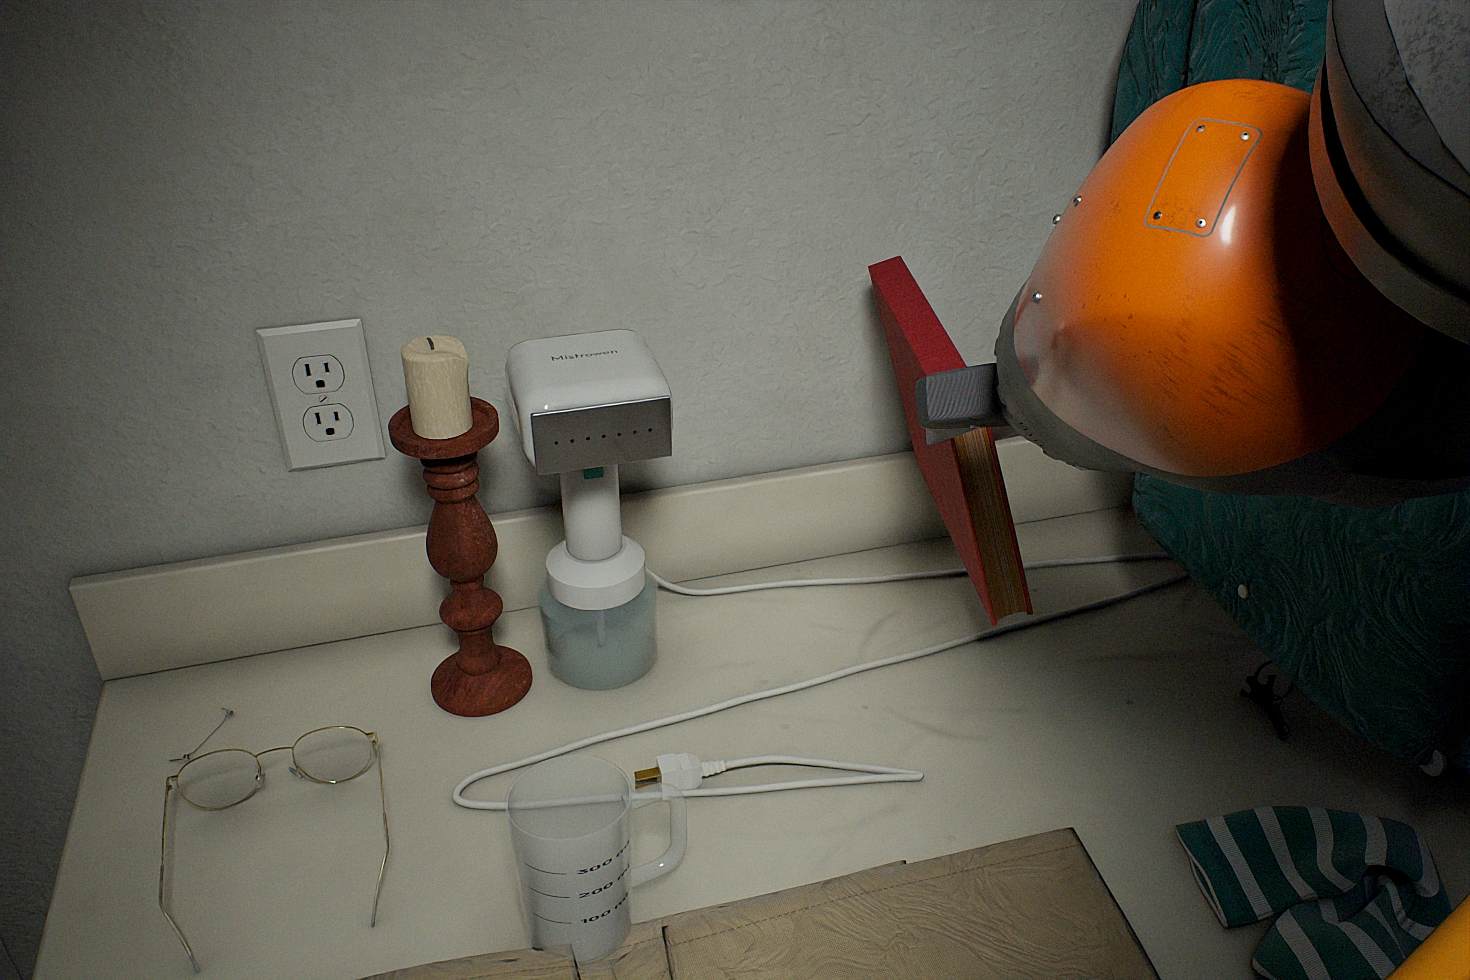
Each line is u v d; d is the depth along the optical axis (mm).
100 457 834
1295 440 385
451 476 792
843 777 817
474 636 868
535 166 817
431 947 706
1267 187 349
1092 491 1099
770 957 687
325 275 814
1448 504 619
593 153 824
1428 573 638
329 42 741
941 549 1060
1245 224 348
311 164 775
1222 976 690
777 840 776
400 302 838
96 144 733
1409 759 695
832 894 723
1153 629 964
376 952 703
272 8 723
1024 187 934
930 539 1074
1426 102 243
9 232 744
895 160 891
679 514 980
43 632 889
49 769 951
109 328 791
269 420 855
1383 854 701
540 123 803
